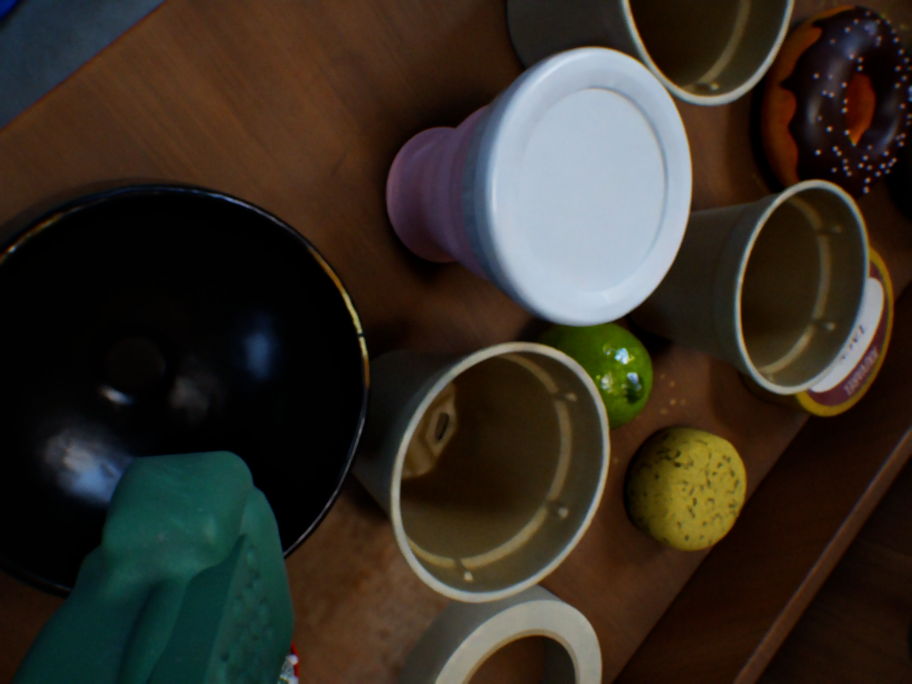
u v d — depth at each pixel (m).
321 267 0.225
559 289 0.245
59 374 0.250
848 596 0.432
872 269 0.440
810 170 0.403
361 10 0.296
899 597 0.415
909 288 0.527
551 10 0.298
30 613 0.274
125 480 0.087
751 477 0.479
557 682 0.404
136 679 0.070
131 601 0.081
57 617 0.080
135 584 0.083
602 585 0.426
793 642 0.431
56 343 0.248
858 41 0.389
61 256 0.235
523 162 0.231
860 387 0.456
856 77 0.415
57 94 0.249
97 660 0.074
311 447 0.262
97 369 0.259
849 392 0.451
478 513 0.313
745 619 0.426
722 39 0.311
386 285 0.323
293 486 0.257
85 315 0.251
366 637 0.351
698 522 0.404
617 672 0.446
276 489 0.263
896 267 0.520
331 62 0.294
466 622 0.357
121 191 0.191
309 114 0.293
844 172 0.406
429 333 0.339
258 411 0.277
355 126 0.303
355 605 0.344
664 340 0.416
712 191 0.414
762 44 0.299
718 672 0.413
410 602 0.360
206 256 0.258
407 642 0.363
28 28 0.982
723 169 0.416
